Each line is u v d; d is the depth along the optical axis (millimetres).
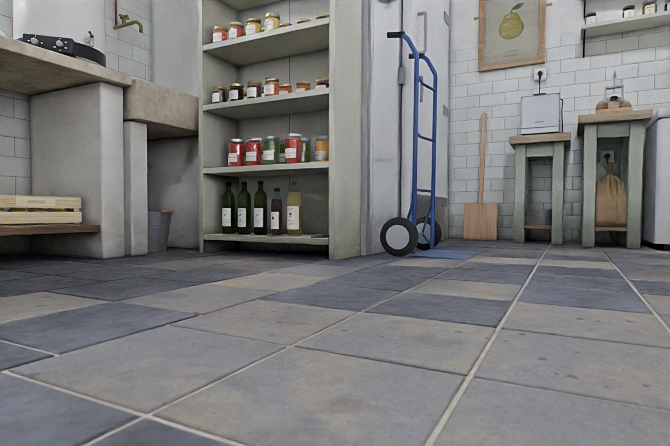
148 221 2440
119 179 2153
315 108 2355
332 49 2036
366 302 1124
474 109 3732
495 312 1017
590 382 603
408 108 2712
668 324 919
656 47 3147
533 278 1545
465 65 3757
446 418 503
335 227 2067
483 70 3663
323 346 756
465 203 3681
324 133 2411
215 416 498
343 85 2113
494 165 3670
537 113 3164
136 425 477
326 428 472
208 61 2444
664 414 508
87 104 2107
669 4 2988
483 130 3670
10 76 2004
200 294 1226
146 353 717
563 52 3416
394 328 874
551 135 3120
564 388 583
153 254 2333
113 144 2121
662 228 2658
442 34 3314
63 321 921
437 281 1470
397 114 2695
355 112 2236
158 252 2442
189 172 2692
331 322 922
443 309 1046
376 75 2395
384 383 595
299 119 2482
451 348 748
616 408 523
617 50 3254
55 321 921
